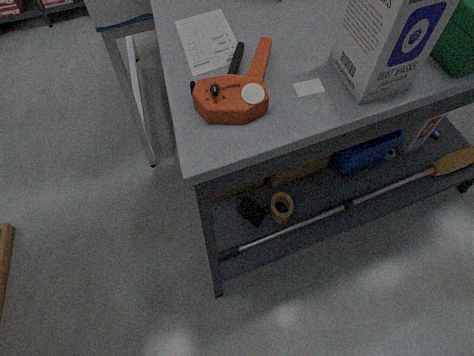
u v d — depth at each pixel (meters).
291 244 1.140
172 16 0.747
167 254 1.308
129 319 1.171
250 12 0.752
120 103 1.813
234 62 0.601
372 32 0.494
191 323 1.161
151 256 1.305
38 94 1.867
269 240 1.149
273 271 1.262
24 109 1.798
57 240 1.351
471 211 1.396
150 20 1.004
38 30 2.241
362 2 0.503
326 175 1.303
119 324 1.162
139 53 2.073
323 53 0.659
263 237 1.125
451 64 0.601
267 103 0.545
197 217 1.401
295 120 0.555
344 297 1.203
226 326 1.153
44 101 1.833
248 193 1.261
